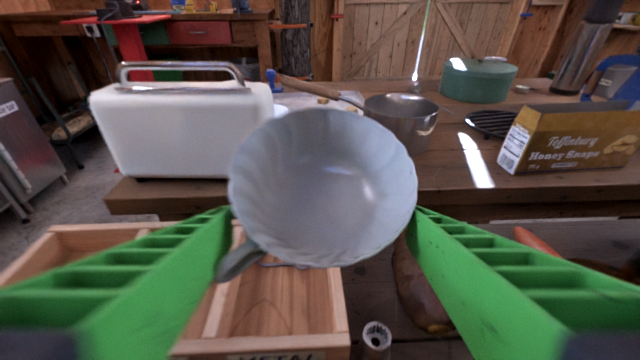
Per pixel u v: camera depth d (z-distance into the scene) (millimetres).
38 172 1607
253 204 151
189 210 468
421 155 561
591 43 790
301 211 168
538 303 65
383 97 614
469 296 84
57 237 363
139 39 1754
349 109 729
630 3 2220
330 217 168
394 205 148
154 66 398
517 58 2846
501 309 70
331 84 990
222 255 130
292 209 168
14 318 68
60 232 362
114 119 406
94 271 78
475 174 502
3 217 1553
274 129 164
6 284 300
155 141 424
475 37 2730
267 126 160
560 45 2793
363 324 308
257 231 136
